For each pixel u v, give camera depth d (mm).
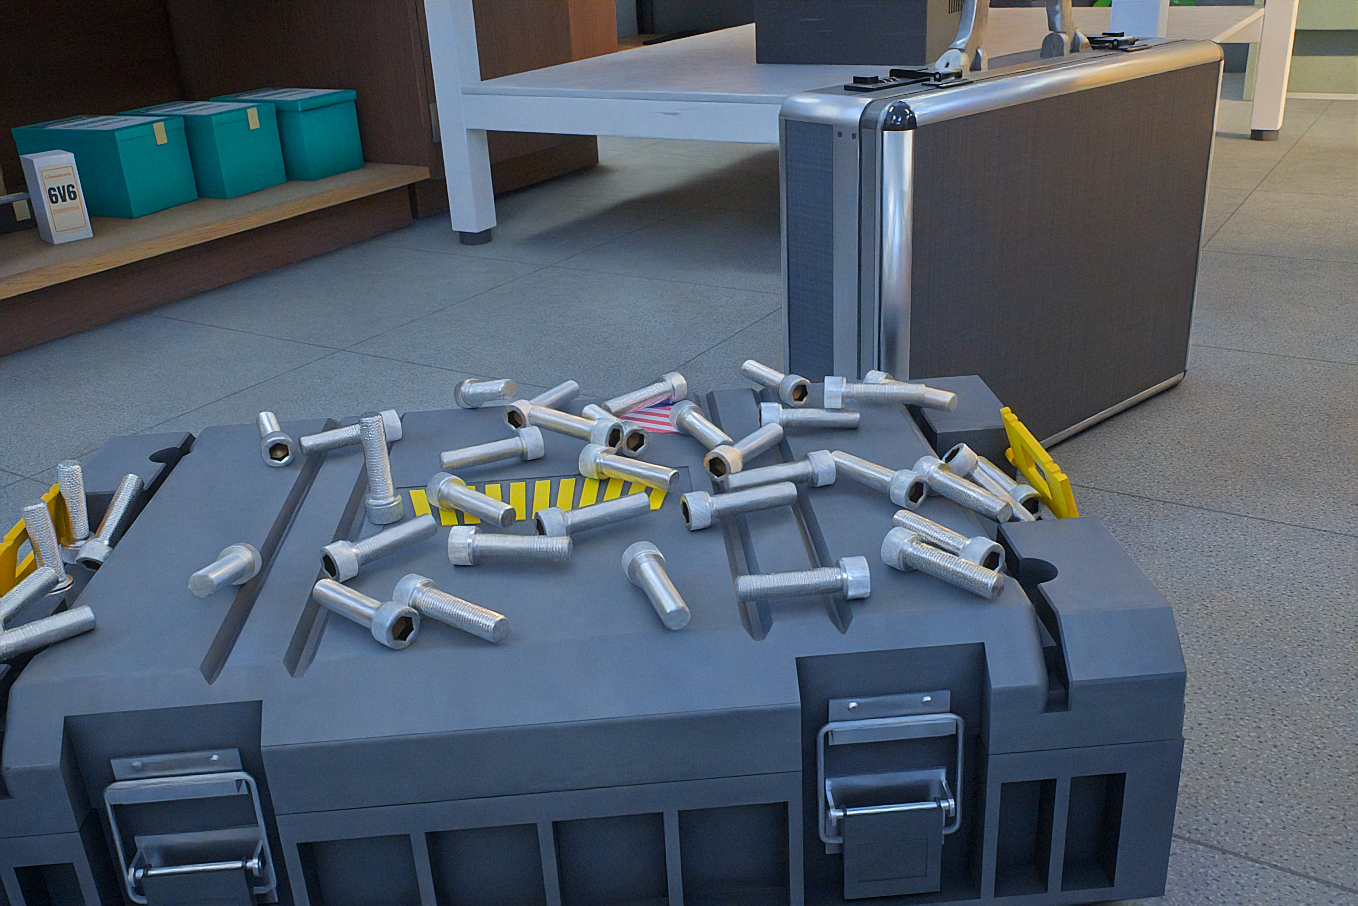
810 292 978
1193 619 849
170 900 536
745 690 519
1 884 548
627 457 698
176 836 541
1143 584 551
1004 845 577
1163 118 1080
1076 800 570
